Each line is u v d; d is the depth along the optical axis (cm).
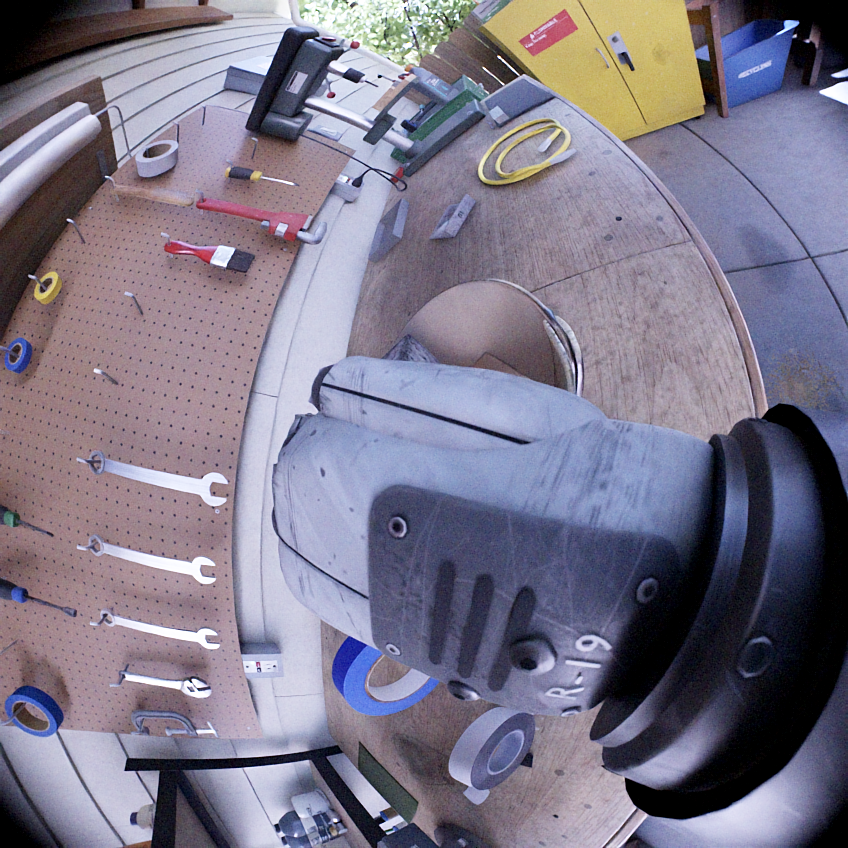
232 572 43.8
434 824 12.0
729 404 10.1
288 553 5.4
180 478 32.8
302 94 28.6
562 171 21.5
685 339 12.9
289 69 19.2
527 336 20.6
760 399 8.0
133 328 29.6
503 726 12.2
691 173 46.6
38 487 13.3
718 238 47.8
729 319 9.7
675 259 12.8
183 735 17.7
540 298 23.6
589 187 18.8
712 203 43.9
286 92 26.4
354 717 34.6
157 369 33.8
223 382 42.5
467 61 59.7
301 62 18.0
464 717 19.3
